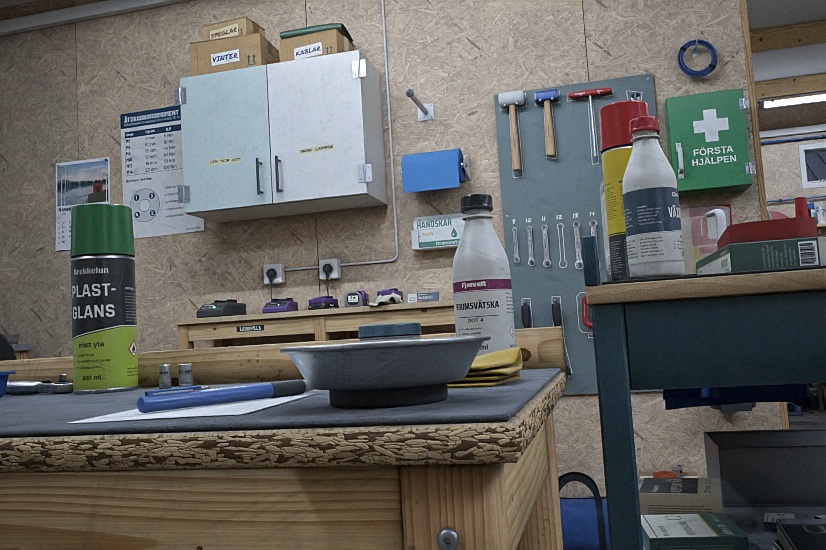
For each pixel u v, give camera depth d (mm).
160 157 3479
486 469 350
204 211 3096
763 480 1261
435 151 3018
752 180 2840
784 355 679
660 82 2948
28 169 3661
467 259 664
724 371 690
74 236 785
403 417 355
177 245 3429
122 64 3568
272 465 366
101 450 389
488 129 3106
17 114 3699
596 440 2917
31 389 819
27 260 3627
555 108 3028
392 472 365
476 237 670
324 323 2874
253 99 3062
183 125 3134
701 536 984
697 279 695
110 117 3565
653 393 2876
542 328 735
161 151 3480
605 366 714
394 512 363
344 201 3051
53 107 3649
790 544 886
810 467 1244
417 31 3212
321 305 2934
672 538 987
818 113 6761
